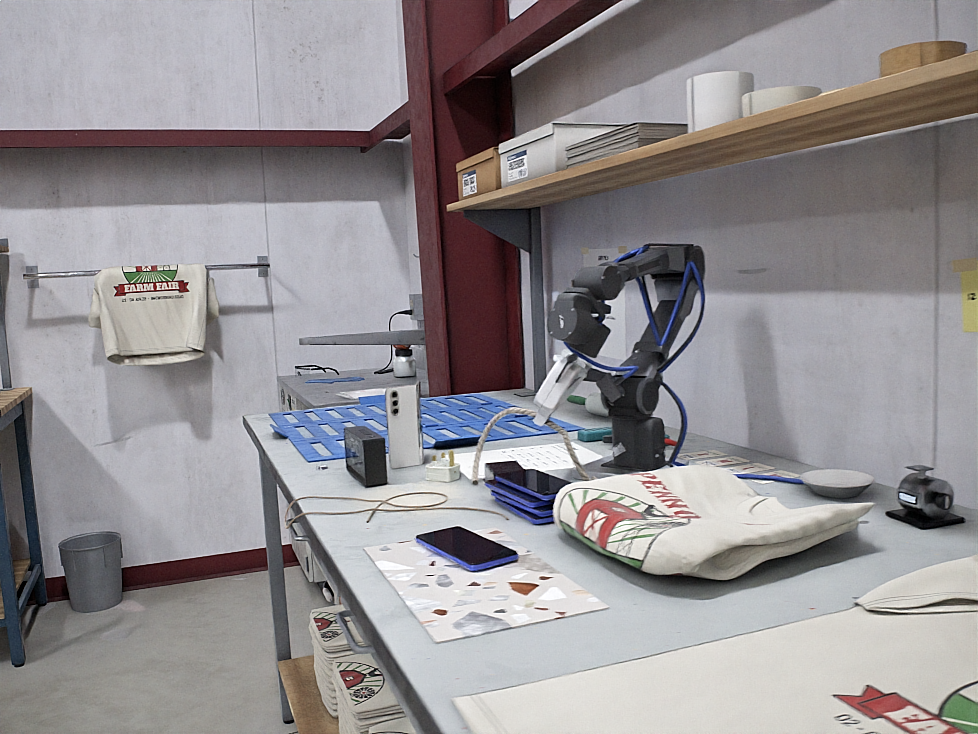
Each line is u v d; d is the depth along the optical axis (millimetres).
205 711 2473
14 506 3369
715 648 769
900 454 1310
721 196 1683
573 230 2303
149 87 3405
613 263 1366
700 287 1449
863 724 621
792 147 1343
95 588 3271
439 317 2605
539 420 1370
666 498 1102
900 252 1277
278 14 3557
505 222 2399
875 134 1301
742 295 1648
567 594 920
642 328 2010
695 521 972
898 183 1268
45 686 2657
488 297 2730
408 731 1517
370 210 3778
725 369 1720
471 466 1574
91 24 3305
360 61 3699
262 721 2405
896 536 1057
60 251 3346
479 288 2716
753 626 817
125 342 3274
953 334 1199
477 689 720
